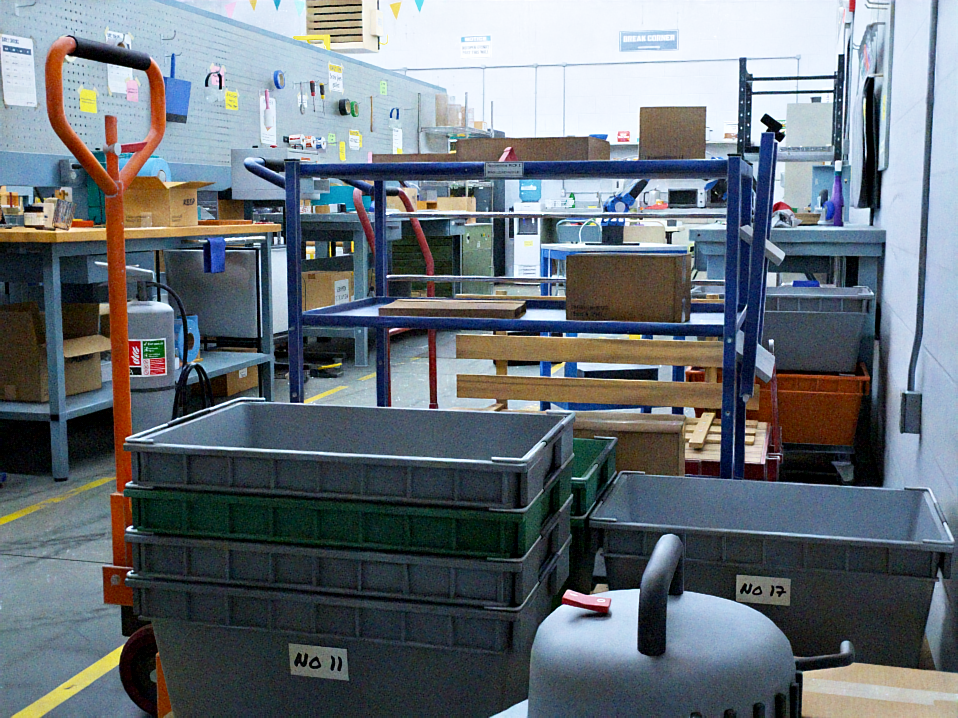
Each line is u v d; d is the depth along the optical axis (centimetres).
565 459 190.6
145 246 463.0
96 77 552.6
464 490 164.5
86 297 557.6
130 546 227.4
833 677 165.2
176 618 177.3
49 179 520.5
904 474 326.8
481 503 162.5
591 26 1421.2
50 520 364.2
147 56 227.5
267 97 715.1
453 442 202.1
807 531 237.5
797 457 454.5
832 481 415.0
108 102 562.7
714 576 207.9
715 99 1394.8
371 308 330.7
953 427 228.5
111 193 218.7
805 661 101.5
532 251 1425.3
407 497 165.0
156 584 176.6
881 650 203.5
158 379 405.3
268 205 660.1
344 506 167.3
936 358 260.4
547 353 412.6
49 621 275.7
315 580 170.0
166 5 610.6
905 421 289.6
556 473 182.8
